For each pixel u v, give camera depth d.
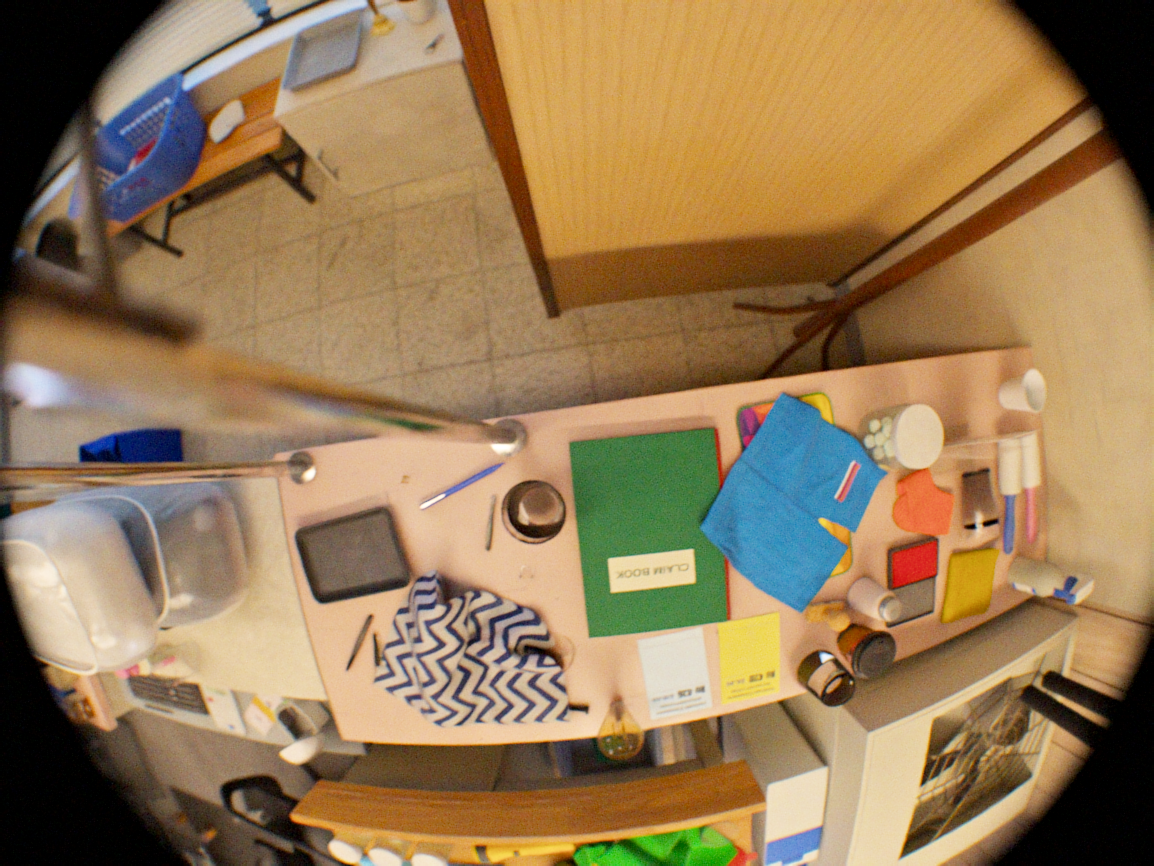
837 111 0.590
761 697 0.725
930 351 1.148
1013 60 0.359
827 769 0.712
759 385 0.749
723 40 0.449
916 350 1.215
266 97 1.221
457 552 0.738
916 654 0.770
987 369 0.750
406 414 0.289
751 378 1.614
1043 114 0.459
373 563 0.733
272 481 0.743
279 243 1.643
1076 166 0.334
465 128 1.389
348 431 0.225
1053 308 0.663
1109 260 0.474
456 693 0.688
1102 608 0.532
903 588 0.729
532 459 0.744
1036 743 0.611
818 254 1.272
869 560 0.735
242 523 0.739
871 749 0.582
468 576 0.736
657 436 0.725
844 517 0.733
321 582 0.731
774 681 0.725
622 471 0.722
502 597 0.735
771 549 0.729
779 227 1.065
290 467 0.688
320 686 0.726
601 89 0.540
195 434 1.609
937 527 0.723
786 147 0.707
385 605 0.734
